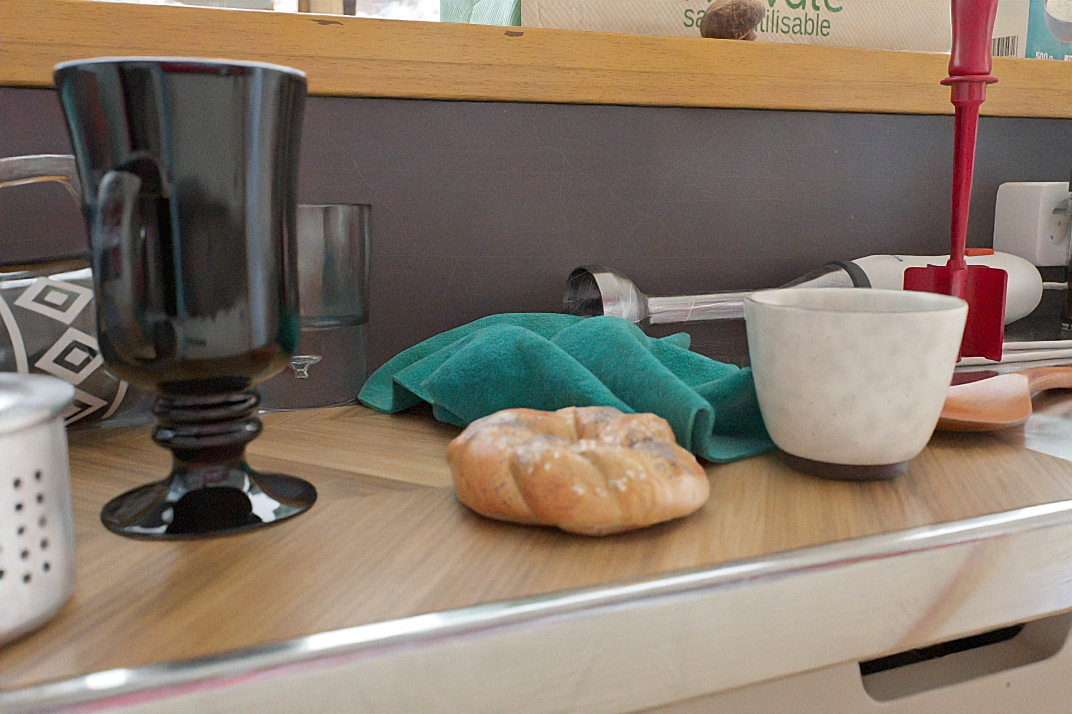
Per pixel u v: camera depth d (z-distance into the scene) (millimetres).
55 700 219
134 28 522
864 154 741
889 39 819
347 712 245
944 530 322
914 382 354
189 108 292
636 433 341
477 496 324
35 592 244
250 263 313
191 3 3898
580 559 297
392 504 349
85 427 465
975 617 328
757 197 709
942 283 611
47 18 506
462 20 815
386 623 256
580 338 427
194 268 304
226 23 539
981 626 330
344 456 411
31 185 528
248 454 415
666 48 646
